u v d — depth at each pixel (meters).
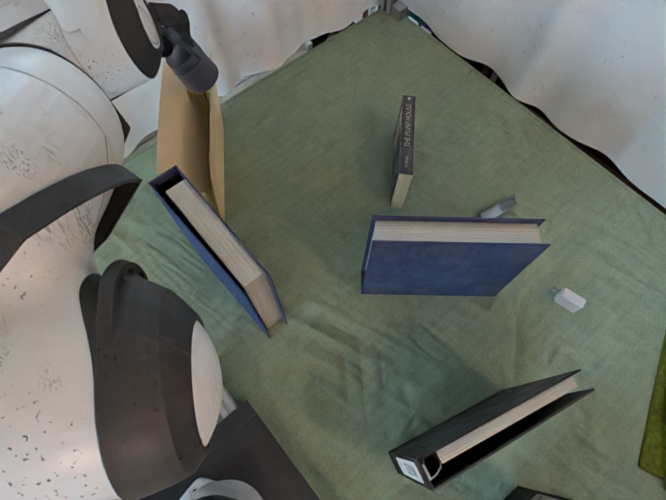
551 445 0.821
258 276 0.647
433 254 0.743
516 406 0.569
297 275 0.954
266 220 1.008
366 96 1.167
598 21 0.909
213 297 0.930
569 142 1.114
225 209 1.019
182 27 0.634
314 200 1.032
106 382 0.184
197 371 0.212
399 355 0.886
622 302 0.939
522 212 1.027
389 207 1.027
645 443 0.821
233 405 0.813
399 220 0.731
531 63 1.072
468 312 0.925
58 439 0.179
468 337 0.903
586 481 0.797
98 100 0.275
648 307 0.936
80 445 0.181
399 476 0.795
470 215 1.022
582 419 0.840
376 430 0.827
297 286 0.943
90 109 0.258
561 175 1.072
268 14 1.054
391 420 0.835
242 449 0.777
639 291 0.950
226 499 0.636
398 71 1.206
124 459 0.185
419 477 0.582
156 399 0.190
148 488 0.200
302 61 1.216
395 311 0.923
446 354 0.888
